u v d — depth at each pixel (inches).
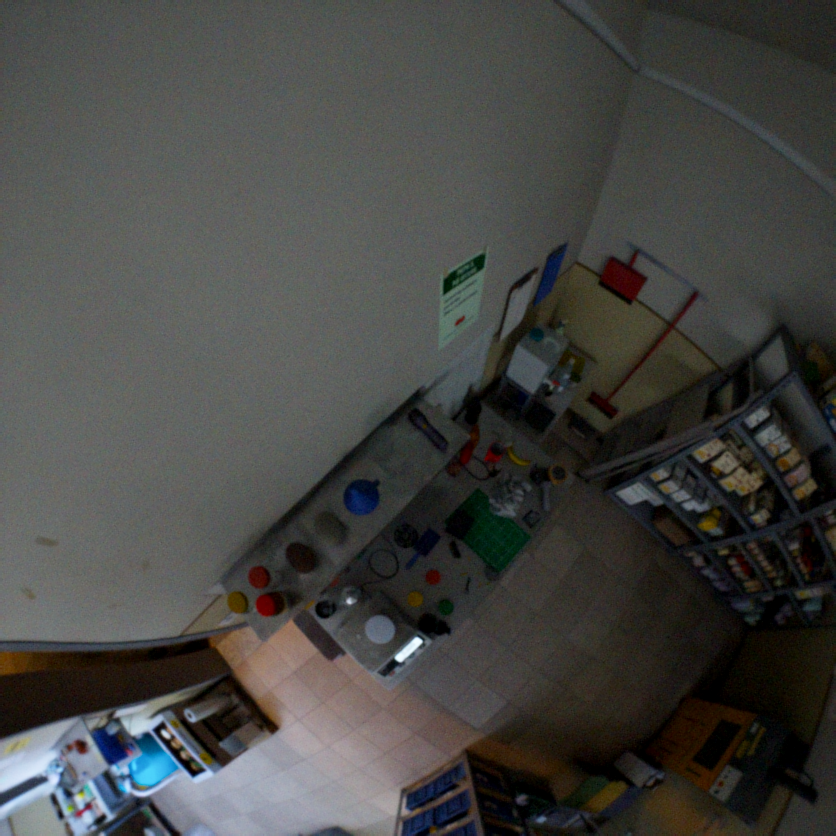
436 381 42.55
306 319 18.01
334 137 10.24
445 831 19.76
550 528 83.85
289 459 26.57
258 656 66.59
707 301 40.17
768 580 38.62
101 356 8.32
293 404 22.39
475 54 8.89
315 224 13.65
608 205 43.69
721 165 18.03
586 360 76.06
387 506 34.05
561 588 75.44
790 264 17.66
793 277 18.45
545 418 68.10
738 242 26.14
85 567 10.81
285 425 23.16
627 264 50.43
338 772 47.58
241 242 11.23
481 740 54.56
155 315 9.89
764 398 28.36
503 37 7.73
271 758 47.34
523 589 76.21
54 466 7.40
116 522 12.93
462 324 36.52
